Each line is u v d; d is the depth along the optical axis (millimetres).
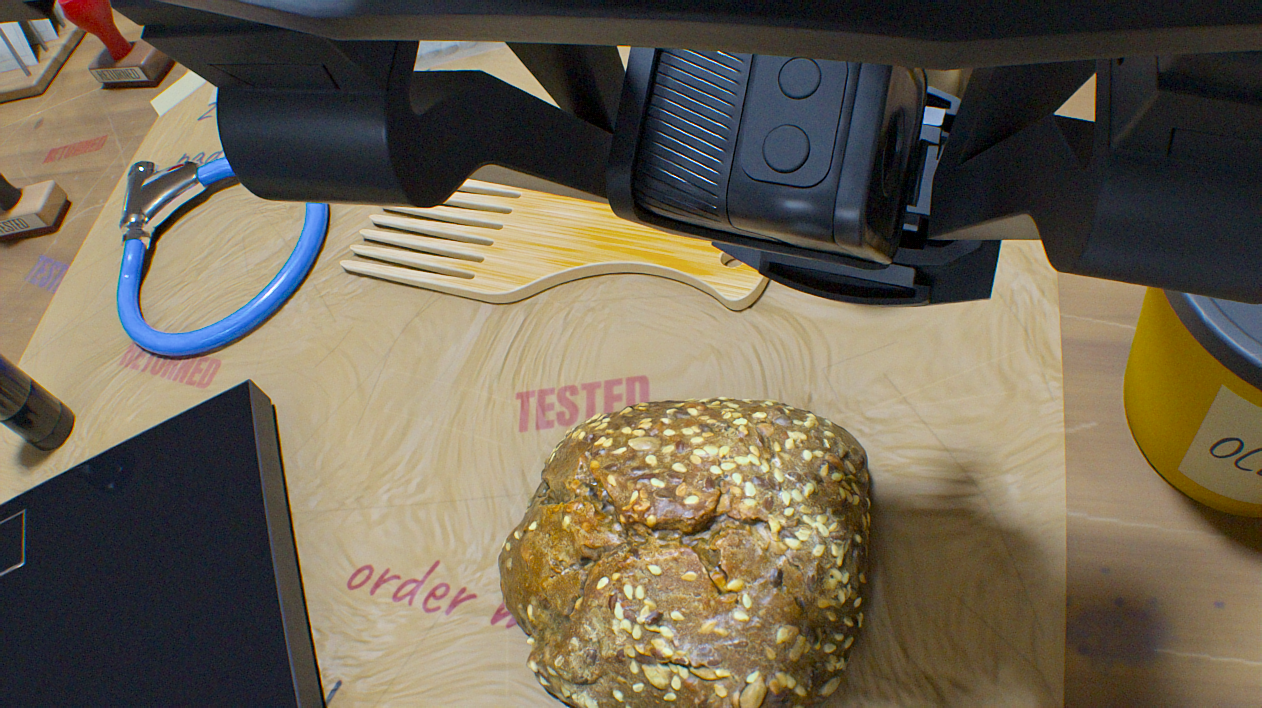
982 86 117
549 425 335
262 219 435
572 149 124
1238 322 204
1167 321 231
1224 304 207
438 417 349
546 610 277
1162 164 69
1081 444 285
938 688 257
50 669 308
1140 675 244
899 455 298
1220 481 247
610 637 259
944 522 283
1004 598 266
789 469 266
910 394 308
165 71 537
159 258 441
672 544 257
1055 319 309
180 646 301
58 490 352
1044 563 268
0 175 462
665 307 350
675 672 254
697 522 257
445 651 299
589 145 130
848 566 260
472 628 301
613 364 342
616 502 267
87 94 556
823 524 259
